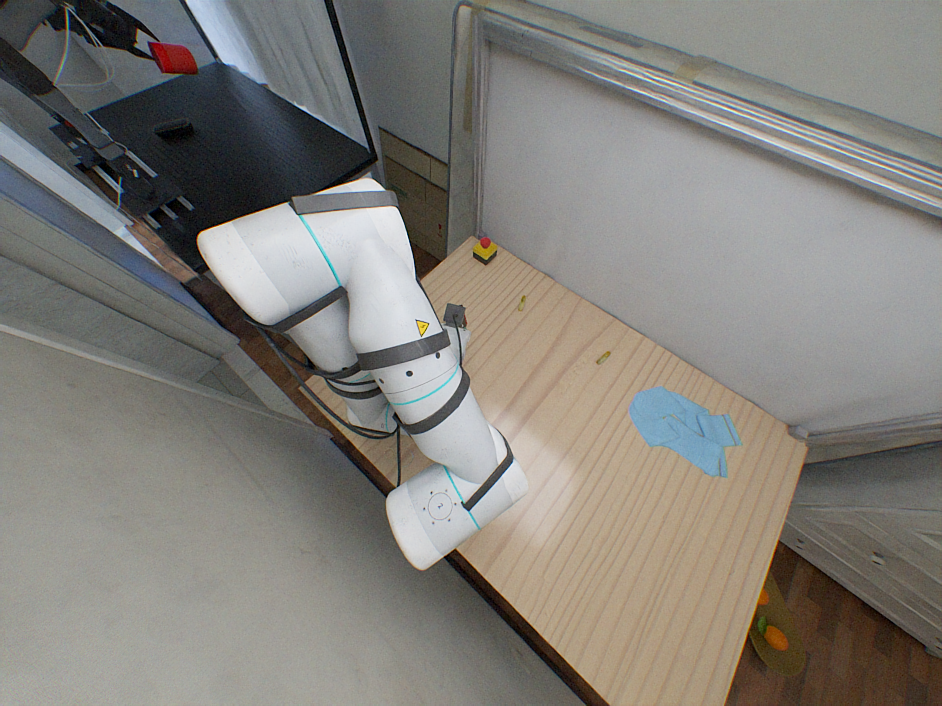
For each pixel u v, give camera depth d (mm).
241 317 1996
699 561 727
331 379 431
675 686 632
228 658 347
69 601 284
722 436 854
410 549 382
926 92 620
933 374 572
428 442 370
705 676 639
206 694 305
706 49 771
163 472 509
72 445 422
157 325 1496
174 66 1100
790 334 691
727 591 703
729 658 652
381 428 588
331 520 834
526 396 901
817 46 664
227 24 1412
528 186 874
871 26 608
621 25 841
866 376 651
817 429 824
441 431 360
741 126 486
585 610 685
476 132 829
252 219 262
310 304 305
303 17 1080
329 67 1163
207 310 1935
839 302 589
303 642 441
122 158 1069
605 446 841
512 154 833
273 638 411
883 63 628
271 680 363
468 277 1092
